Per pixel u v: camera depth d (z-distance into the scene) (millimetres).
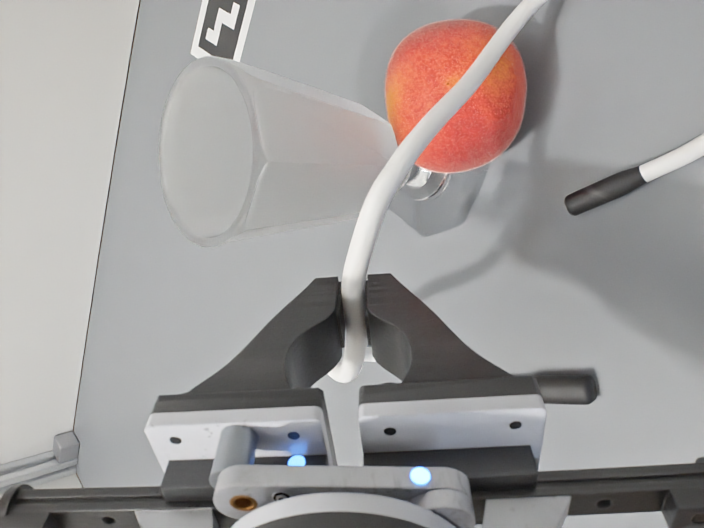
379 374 381
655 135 251
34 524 138
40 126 576
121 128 626
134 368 651
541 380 287
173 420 137
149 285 607
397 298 187
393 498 112
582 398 271
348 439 407
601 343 275
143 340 628
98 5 553
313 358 184
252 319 478
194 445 140
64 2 532
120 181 638
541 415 130
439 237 338
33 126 572
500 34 243
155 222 587
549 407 297
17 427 751
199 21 500
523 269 301
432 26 265
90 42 566
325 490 119
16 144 570
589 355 280
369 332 191
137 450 664
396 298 187
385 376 377
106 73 592
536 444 136
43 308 686
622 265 265
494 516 129
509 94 255
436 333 169
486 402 132
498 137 262
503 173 305
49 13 529
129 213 628
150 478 645
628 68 256
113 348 689
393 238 363
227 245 496
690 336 247
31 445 782
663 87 247
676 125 245
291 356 172
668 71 245
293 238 432
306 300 191
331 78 391
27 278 652
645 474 133
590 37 267
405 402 134
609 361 273
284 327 179
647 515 265
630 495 131
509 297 308
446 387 137
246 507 124
